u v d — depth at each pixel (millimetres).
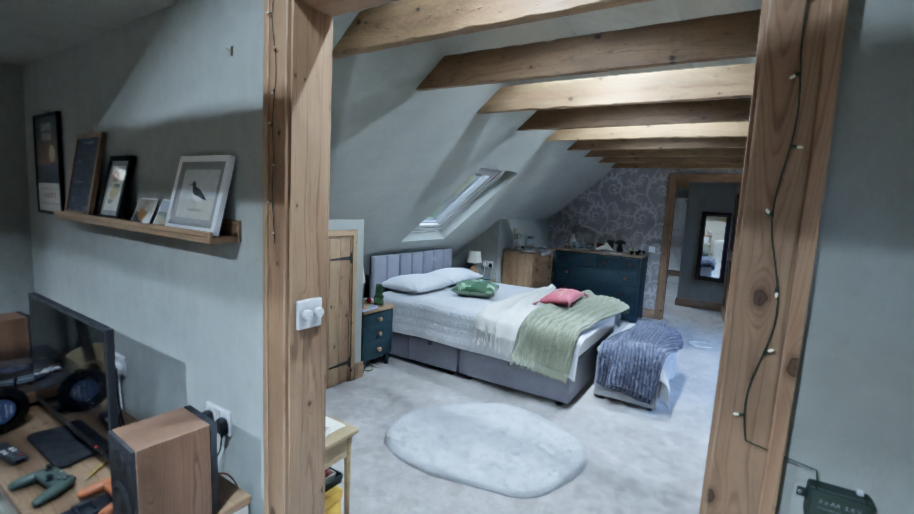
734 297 668
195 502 1196
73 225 2103
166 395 1712
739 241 670
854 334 610
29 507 1217
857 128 592
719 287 7175
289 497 1327
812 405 641
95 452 1482
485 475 2472
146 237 1704
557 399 3411
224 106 1365
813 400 640
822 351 631
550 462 2608
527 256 5680
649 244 6440
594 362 3939
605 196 6722
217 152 1403
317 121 1268
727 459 688
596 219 6819
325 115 1290
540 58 2146
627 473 2583
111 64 1766
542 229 7021
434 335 3932
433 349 4009
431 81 2489
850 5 586
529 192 5420
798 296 620
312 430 1375
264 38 1199
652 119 3162
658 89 2502
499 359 3655
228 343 1448
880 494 605
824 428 635
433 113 2860
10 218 2383
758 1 1660
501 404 3368
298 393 1314
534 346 3385
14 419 1587
